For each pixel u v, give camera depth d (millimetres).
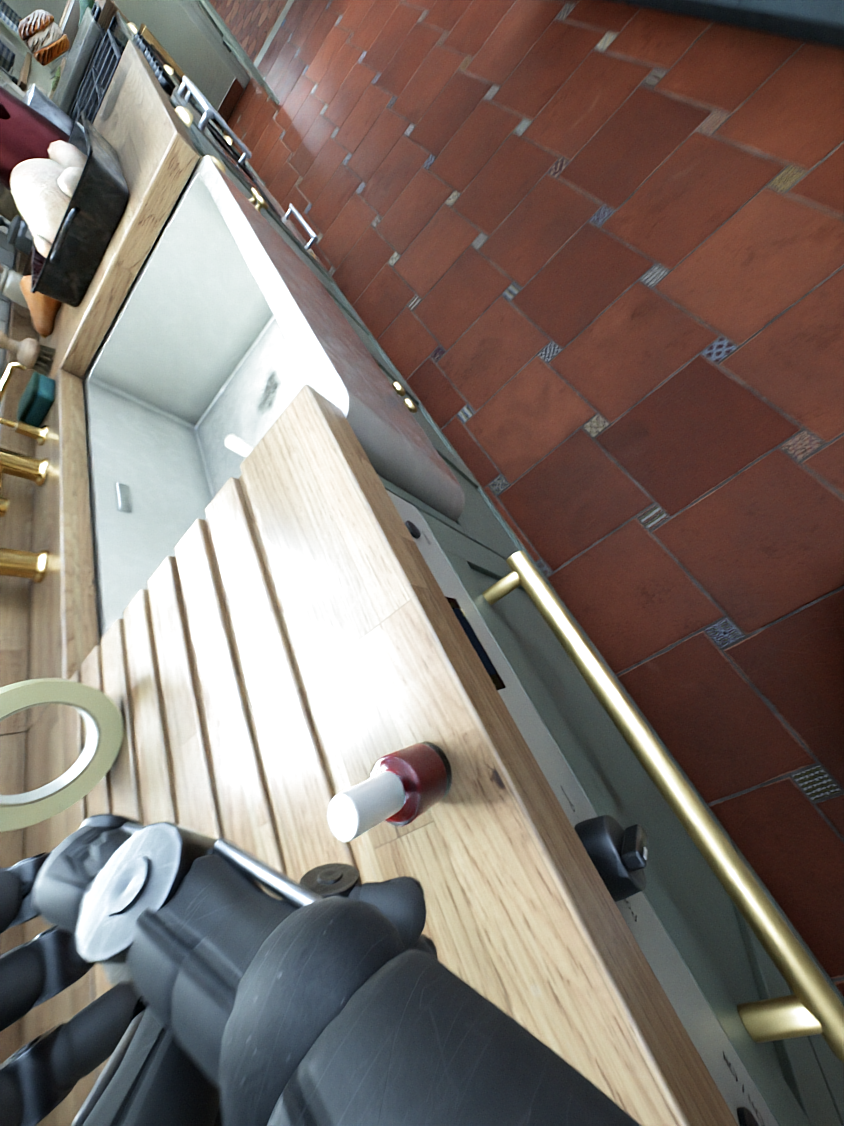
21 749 489
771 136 937
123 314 726
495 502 1190
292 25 2667
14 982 77
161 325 766
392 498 355
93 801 363
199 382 882
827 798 712
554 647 554
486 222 1394
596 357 1090
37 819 299
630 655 926
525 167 1338
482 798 163
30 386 722
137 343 772
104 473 672
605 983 130
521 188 1332
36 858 85
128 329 748
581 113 1248
